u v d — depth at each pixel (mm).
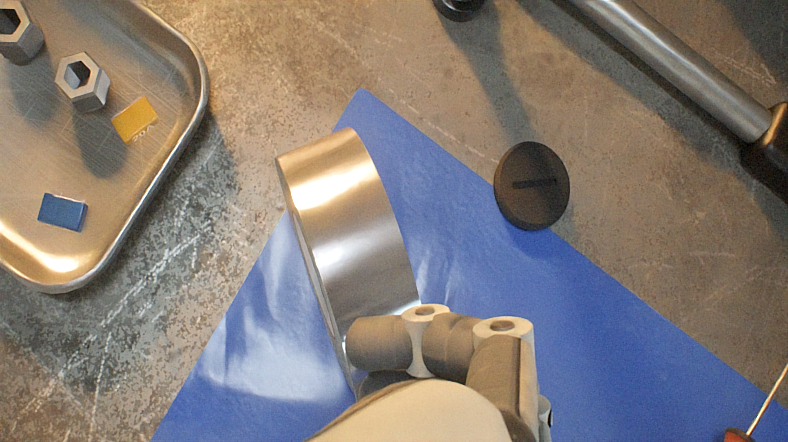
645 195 355
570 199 349
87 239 308
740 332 350
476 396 98
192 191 323
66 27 323
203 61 312
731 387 343
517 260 339
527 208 334
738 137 367
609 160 355
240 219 324
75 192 311
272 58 339
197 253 319
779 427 343
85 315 308
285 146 333
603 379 335
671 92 366
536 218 334
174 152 303
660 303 346
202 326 314
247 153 330
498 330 137
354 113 339
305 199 241
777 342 351
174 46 320
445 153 343
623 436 332
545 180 341
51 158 312
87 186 312
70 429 299
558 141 353
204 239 320
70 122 316
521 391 112
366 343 154
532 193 336
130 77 323
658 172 358
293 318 319
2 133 311
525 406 107
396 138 340
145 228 317
